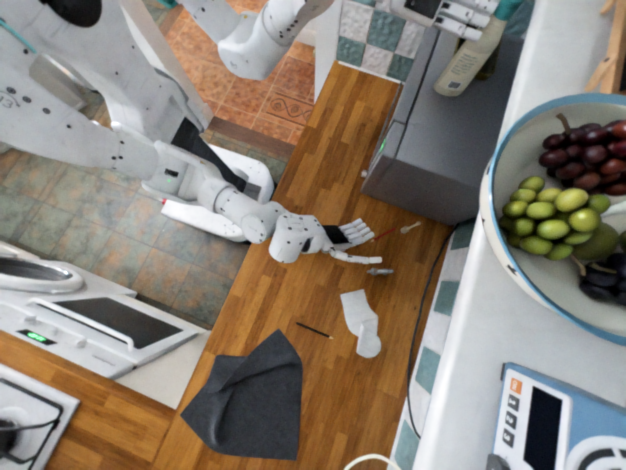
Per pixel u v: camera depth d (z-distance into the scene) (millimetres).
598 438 172
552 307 201
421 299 697
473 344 277
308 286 704
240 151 1793
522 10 565
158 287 1585
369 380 652
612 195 239
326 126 814
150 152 515
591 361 273
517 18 581
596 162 224
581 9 378
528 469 208
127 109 581
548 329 280
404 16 414
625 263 209
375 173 601
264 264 717
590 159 225
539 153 272
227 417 631
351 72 860
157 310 1378
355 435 625
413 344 665
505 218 239
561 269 247
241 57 557
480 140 520
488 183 225
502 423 242
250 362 650
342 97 838
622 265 210
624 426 165
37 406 631
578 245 229
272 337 672
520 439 222
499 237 213
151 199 1713
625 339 199
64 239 1651
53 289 1103
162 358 921
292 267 715
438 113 534
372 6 669
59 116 372
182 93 722
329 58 878
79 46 407
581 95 245
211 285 1589
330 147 798
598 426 177
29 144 353
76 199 1711
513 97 357
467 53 449
